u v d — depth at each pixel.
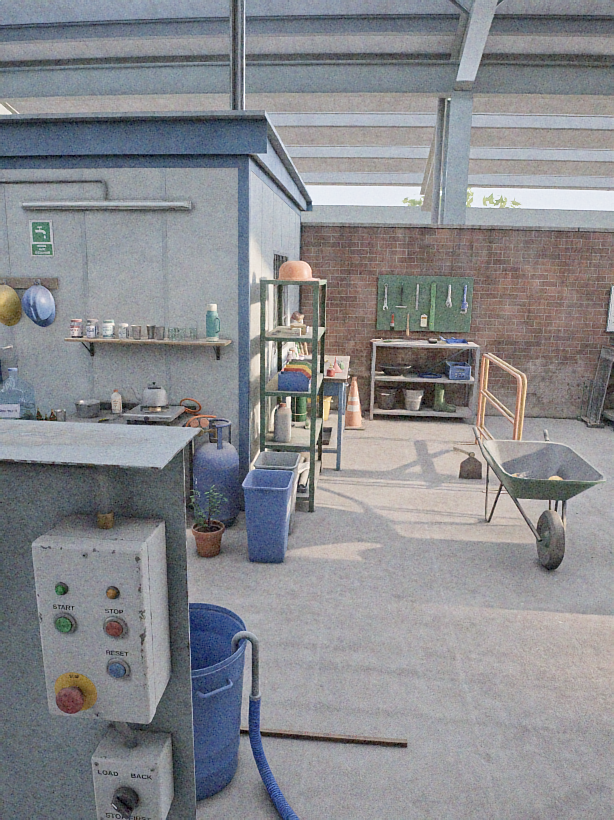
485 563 3.797
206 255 4.169
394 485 5.188
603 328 7.484
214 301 4.235
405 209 12.763
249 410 4.417
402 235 7.456
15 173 4.159
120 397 4.370
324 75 7.715
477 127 9.893
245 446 4.447
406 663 2.796
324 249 7.577
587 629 3.083
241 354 4.297
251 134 3.905
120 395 4.379
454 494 4.999
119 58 8.578
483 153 11.077
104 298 4.300
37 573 0.790
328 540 4.090
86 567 0.782
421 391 7.464
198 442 4.477
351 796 2.059
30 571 0.918
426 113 9.865
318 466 5.282
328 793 2.069
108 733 0.952
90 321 4.160
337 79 7.712
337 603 3.304
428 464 5.785
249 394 4.391
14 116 3.919
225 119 3.898
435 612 3.231
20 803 1.025
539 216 12.551
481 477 5.384
